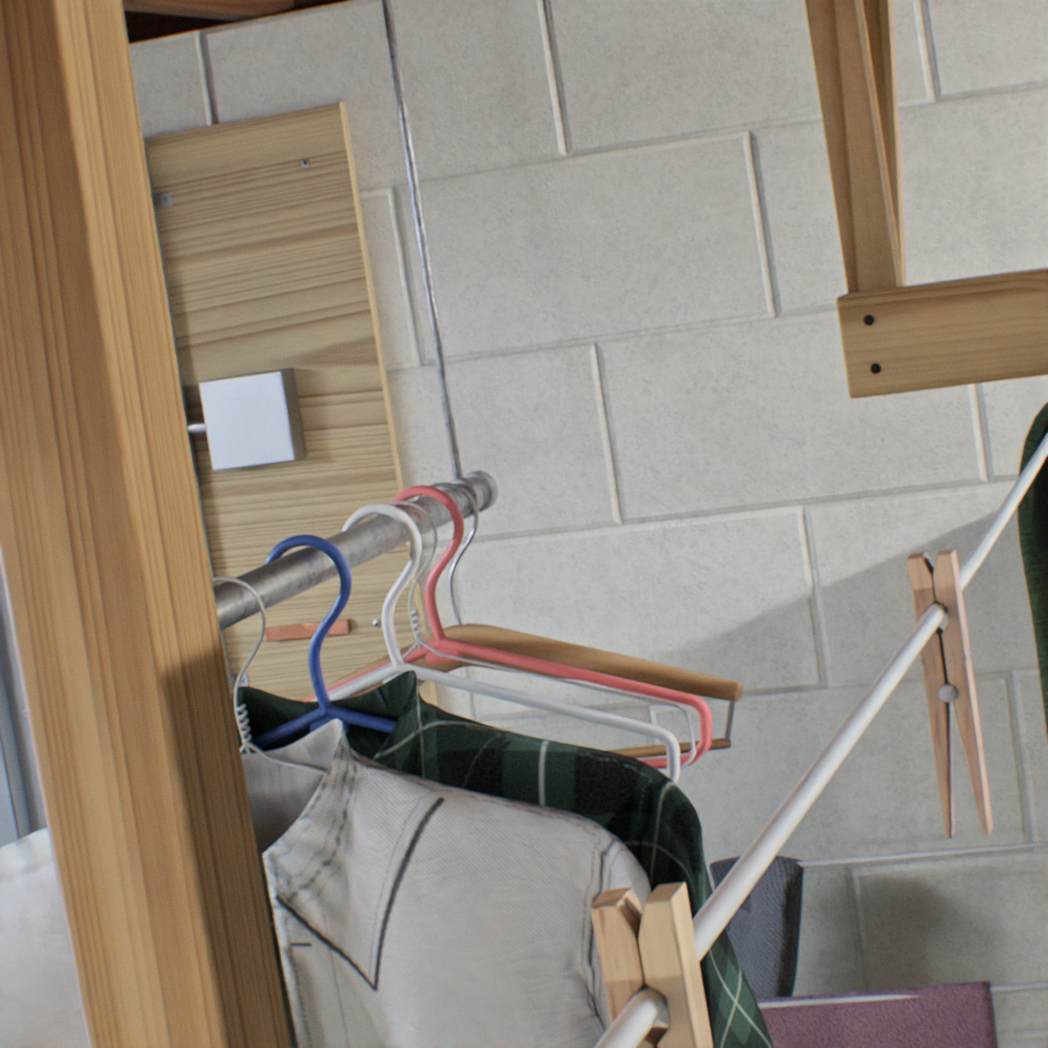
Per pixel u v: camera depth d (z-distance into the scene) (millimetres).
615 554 2730
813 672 2687
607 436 2717
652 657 2735
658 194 2660
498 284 2724
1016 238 2560
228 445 2775
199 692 1420
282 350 2785
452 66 2704
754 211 2635
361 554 1775
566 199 2689
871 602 2659
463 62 2700
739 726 2719
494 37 2686
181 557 1418
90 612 1383
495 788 1657
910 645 654
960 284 1773
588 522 2733
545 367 2723
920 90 2566
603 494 2724
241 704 1738
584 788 1654
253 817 1611
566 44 2665
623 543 2726
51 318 1365
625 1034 363
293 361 2783
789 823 483
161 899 1396
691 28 2625
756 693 2711
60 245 1357
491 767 1660
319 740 1573
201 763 1412
